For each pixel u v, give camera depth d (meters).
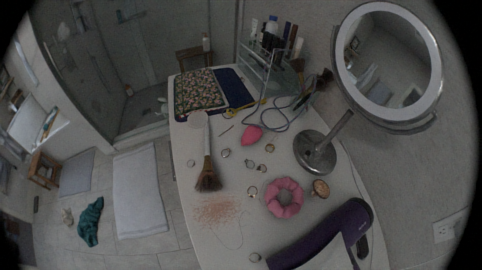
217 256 0.195
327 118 0.378
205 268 0.181
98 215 0.745
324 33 0.257
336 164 0.299
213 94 0.394
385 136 0.196
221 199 0.253
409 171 0.134
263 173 0.285
